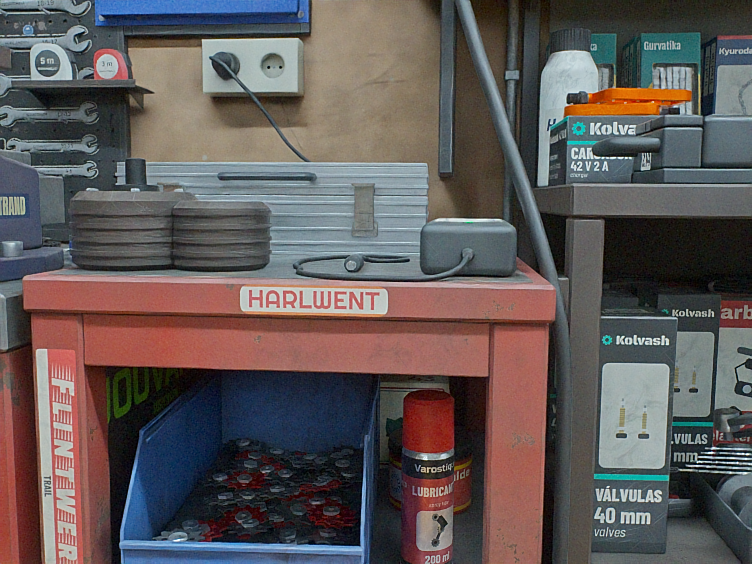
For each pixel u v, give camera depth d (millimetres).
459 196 1194
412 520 716
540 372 581
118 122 1215
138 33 1196
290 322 598
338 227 850
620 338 708
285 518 750
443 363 590
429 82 1179
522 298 572
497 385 585
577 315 673
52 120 1225
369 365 595
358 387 965
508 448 590
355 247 851
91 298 605
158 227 648
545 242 663
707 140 663
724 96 1066
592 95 834
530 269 698
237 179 820
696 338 884
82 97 1216
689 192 650
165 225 652
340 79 1192
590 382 678
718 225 1158
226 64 1123
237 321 602
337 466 864
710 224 1159
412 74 1181
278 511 793
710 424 894
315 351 598
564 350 657
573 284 670
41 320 615
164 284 598
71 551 635
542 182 964
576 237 665
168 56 1214
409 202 839
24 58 1218
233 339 604
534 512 594
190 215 641
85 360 617
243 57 1157
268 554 634
